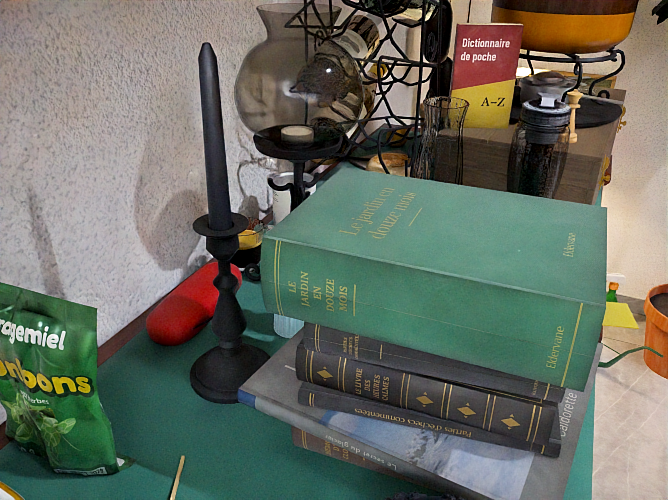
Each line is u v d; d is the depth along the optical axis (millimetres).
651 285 2325
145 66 678
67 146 598
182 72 741
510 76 921
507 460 449
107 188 661
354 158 1198
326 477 514
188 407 587
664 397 1963
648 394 1975
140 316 726
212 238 538
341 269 423
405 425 479
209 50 468
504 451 457
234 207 924
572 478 516
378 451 457
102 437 486
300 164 703
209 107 486
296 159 652
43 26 544
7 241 555
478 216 477
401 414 474
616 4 889
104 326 703
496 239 442
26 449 526
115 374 628
